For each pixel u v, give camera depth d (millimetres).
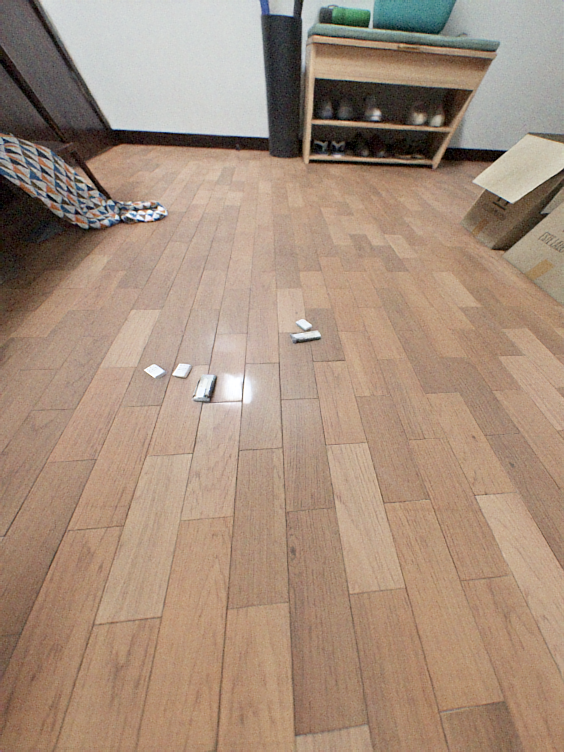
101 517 253
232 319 459
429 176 1209
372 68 938
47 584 219
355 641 207
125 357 388
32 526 245
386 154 1265
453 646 208
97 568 228
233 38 995
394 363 410
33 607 210
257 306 488
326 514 265
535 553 253
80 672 189
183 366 371
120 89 1116
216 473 286
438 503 278
